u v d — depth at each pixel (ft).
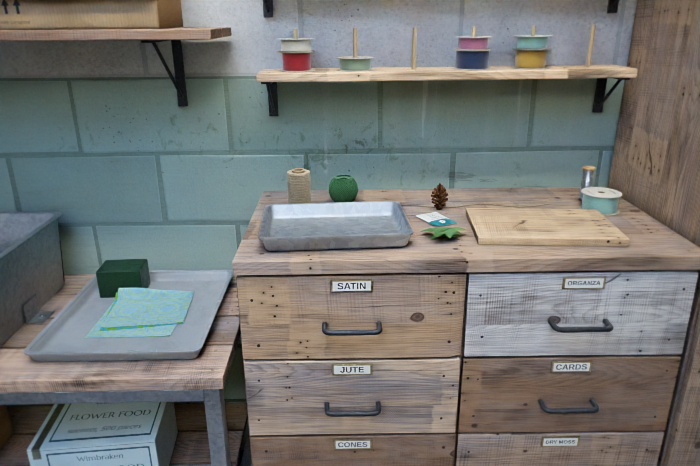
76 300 4.670
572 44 4.758
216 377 3.802
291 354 3.885
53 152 5.037
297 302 3.747
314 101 4.899
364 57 4.473
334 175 5.128
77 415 4.918
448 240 3.927
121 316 4.529
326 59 4.776
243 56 4.766
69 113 4.917
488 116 4.959
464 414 4.072
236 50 4.748
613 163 5.004
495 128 4.996
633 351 3.901
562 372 3.956
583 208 4.488
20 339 4.275
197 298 4.837
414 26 4.693
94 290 4.970
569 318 3.807
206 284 5.089
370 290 3.713
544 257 3.636
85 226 5.282
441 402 4.034
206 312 4.605
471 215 4.232
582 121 4.983
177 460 5.131
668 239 3.905
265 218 4.044
